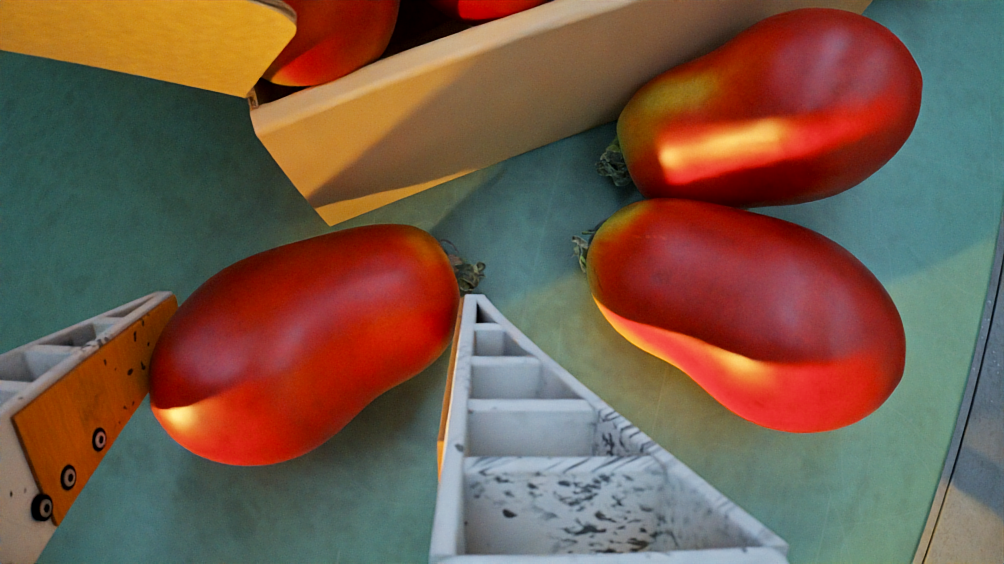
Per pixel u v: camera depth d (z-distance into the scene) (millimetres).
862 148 116
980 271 161
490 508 75
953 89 175
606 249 135
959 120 172
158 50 84
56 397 90
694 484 70
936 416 151
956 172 168
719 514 66
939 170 168
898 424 151
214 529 145
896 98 111
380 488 148
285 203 165
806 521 145
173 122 172
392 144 134
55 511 87
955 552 876
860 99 111
